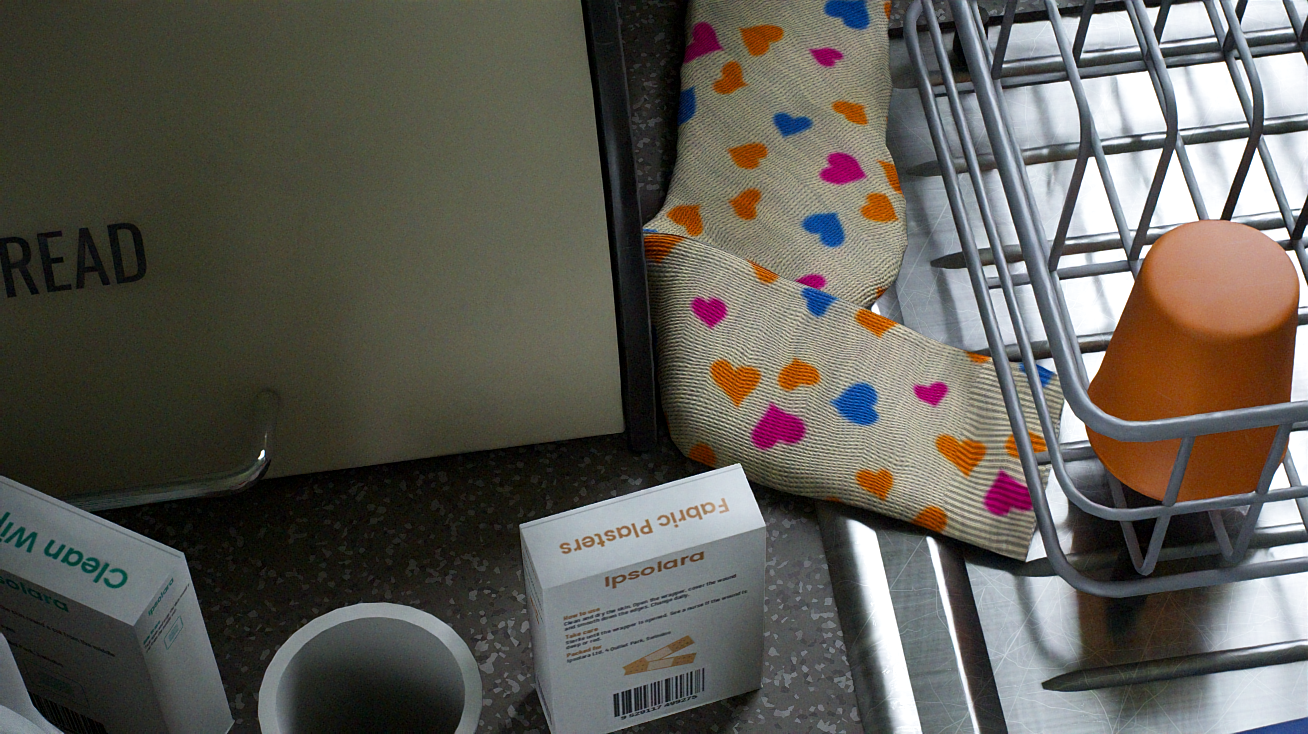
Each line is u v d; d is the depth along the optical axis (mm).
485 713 899
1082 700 902
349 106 878
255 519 945
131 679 831
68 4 872
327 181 882
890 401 954
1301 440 962
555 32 882
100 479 932
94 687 849
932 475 939
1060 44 939
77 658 837
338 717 875
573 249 900
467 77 881
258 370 908
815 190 1012
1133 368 889
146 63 872
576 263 902
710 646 869
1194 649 913
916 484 936
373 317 902
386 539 939
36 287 881
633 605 835
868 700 895
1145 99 1057
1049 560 907
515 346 916
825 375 957
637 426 945
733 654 879
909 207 1027
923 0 984
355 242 889
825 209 1007
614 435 963
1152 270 873
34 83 870
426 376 919
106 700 853
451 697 857
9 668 739
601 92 881
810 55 1052
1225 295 867
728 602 851
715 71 1048
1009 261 1010
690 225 1007
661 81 1061
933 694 897
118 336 893
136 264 883
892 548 931
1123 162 1038
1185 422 813
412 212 888
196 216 881
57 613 818
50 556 814
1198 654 910
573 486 951
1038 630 918
